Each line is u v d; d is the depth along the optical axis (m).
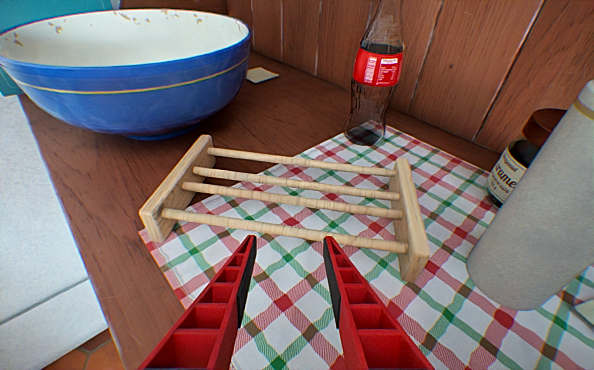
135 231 0.245
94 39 0.397
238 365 0.170
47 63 0.346
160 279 0.212
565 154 0.146
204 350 0.091
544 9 0.277
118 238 0.239
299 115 0.419
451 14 0.336
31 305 0.786
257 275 0.216
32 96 0.267
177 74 0.257
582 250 0.157
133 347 0.176
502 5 0.299
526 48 0.298
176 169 0.251
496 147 0.358
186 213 0.223
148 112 0.270
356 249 0.238
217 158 0.330
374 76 0.300
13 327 0.771
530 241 0.171
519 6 0.289
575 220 0.149
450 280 0.219
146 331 0.184
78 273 0.833
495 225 0.195
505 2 0.296
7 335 0.771
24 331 0.798
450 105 0.379
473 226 0.263
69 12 0.424
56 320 0.848
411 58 0.391
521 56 0.304
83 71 0.230
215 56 0.273
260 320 0.191
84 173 0.301
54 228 0.725
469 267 0.221
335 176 0.312
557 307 0.206
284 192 0.289
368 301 0.114
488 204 0.286
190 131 0.374
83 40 0.387
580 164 0.140
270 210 0.269
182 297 0.201
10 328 0.766
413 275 0.207
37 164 0.633
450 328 0.191
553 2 0.270
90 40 0.393
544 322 0.197
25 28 0.324
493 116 0.347
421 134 0.390
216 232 0.246
